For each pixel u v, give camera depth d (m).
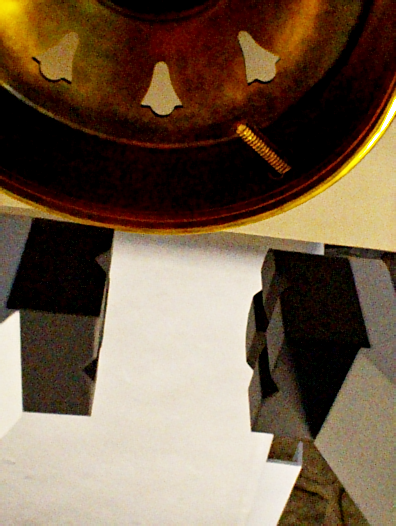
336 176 0.136
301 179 0.145
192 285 0.348
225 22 0.151
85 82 0.160
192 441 0.530
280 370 0.073
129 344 0.411
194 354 0.410
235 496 0.631
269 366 0.079
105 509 0.732
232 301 0.356
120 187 0.165
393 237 0.219
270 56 0.168
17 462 0.636
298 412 0.078
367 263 0.081
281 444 1.338
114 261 0.340
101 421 0.522
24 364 0.072
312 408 0.078
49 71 0.182
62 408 0.078
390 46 0.120
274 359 0.073
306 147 0.147
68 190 0.162
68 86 0.160
